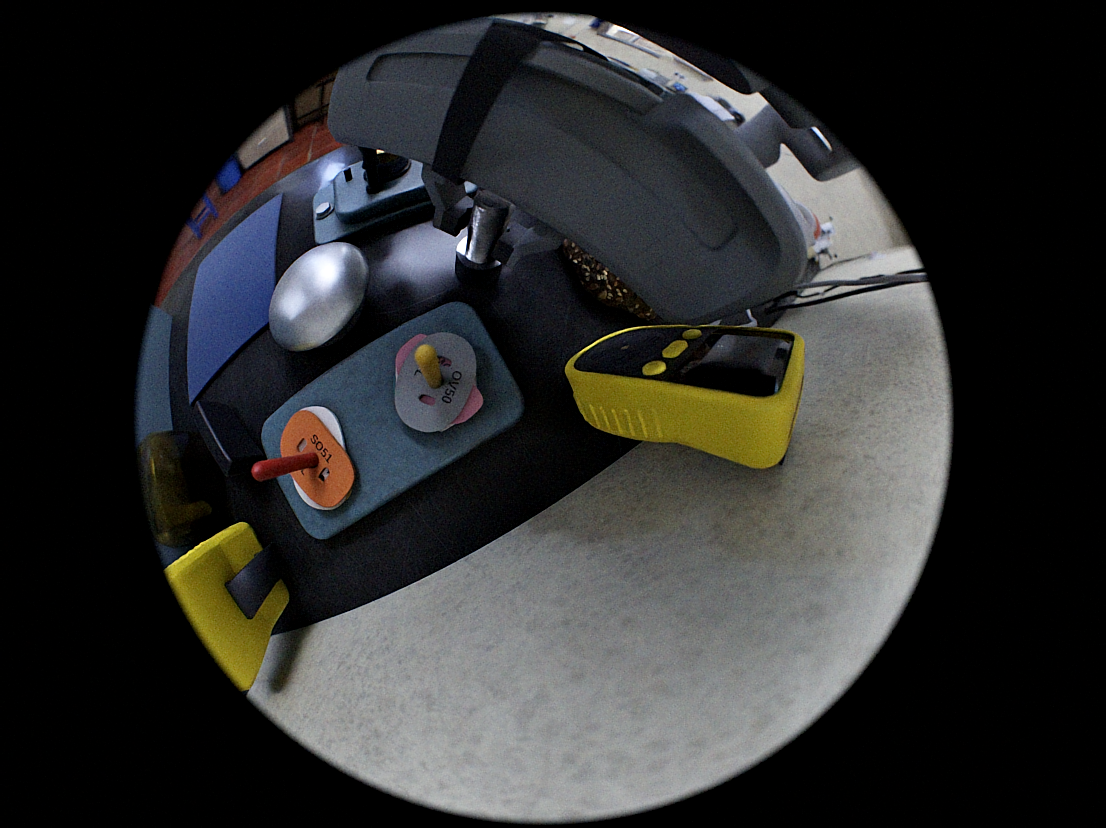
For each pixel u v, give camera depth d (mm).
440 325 129
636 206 59
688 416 85
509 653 62
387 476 117
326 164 97
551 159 52
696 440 88
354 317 118
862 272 238
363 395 114
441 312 129
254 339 95
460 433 131
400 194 112
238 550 61
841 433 60
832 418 71
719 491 91
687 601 55
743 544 60
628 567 82
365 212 107
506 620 79
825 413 78
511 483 155
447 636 77
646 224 64
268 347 101
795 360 62
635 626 56
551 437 165
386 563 126
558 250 172
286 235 96
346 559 116
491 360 137
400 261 135
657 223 61
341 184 93
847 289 213
